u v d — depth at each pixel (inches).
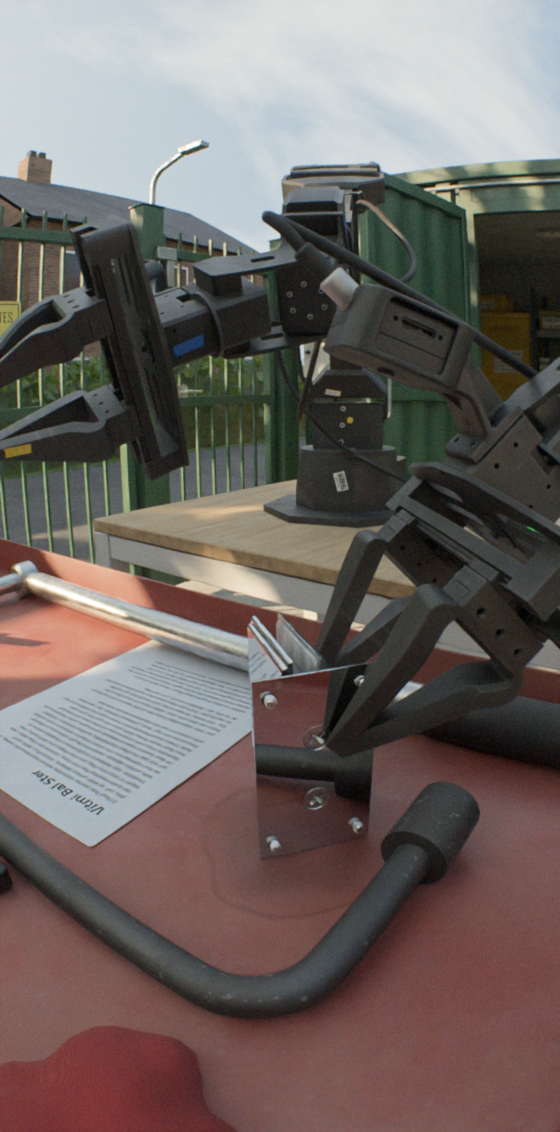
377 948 7.44
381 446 30.41
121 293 12.58
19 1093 3.55
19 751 12.51
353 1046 5.61
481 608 7.99
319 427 26.89
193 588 134.91
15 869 8.74
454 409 9.63
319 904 8.46
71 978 6.54
